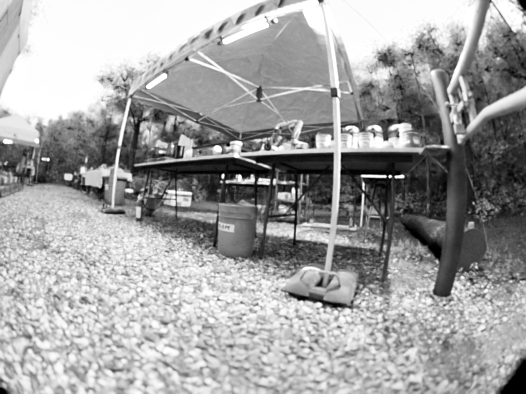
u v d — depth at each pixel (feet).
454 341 0.831
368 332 1.563
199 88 10.917
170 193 17.333
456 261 1.772
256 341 1.572
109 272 2.503
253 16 4.195
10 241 1.758
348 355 1.262
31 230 2.821
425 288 2.282
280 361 1.285
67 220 4.869
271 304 2.395
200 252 4.485
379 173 4.779
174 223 8.296
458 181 1.904
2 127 9.248
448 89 1.825
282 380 1.046
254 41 7.238
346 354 1.285
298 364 1.221
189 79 10.058
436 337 1.057
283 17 5.182
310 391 0.898
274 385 0.988
